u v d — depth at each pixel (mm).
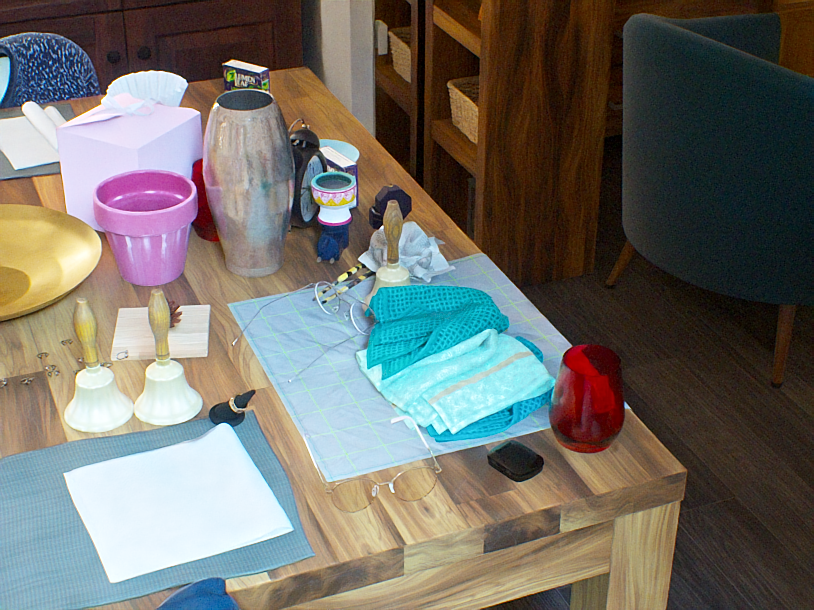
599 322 3295
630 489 1546
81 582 1400
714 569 2546
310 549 1443
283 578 1412
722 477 2782
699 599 2478
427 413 1624
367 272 1945
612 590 1622
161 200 1963
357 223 2085
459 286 1921
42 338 1802
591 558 1586
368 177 2223
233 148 1822
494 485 1541
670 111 2895
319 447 1599
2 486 1533
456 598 1533
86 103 2484
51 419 1647
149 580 1401
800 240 2881
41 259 1959
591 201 3387
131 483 1532
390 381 1664
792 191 2818
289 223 1939
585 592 1683
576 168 3320
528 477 1547
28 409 1664
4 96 2536
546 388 1651
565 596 2483
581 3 3102
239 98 1889
